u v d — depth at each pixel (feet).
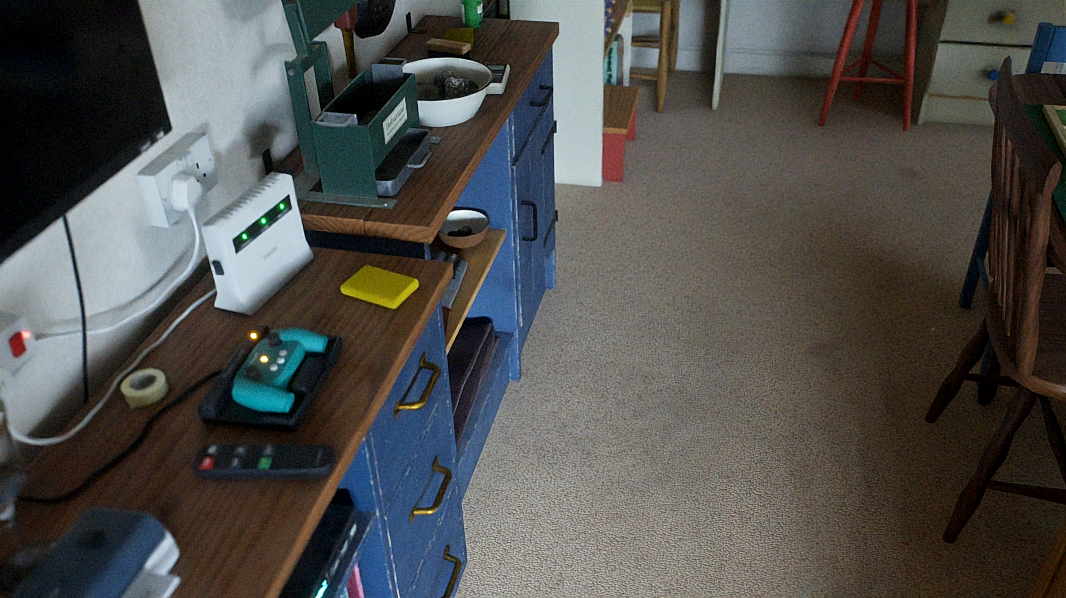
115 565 3.054
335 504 4.257
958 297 8.899
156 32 4.411
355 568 4.526
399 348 4.298
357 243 5.259
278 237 4.664
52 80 3.269
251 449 3.695
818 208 10.323
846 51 11.495
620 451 7.315
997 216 6.136
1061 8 10.795
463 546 6.071
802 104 12.595
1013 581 6.244
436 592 5.561
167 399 4.041
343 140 5.118
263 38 5.370
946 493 6.890
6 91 3.073
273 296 4.661
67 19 3.306
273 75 5.530
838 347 8.318
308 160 5.501
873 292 8.995
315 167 5.518
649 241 9.835
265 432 3.859
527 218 7.514
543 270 8.391
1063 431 7.394
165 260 4.685
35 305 3.841
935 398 7.365
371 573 4.694
